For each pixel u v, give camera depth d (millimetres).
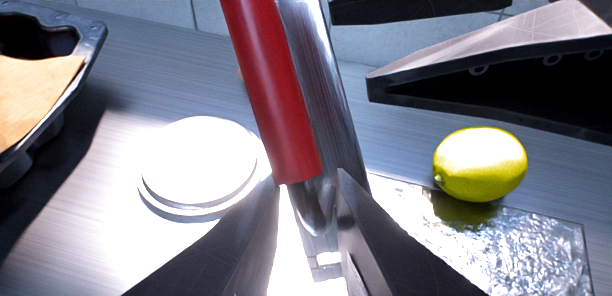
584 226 447
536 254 425
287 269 407
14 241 418
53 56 563
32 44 578
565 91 140
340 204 111
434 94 133
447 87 134
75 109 536
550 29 113
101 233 426
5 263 403
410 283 75
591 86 140
